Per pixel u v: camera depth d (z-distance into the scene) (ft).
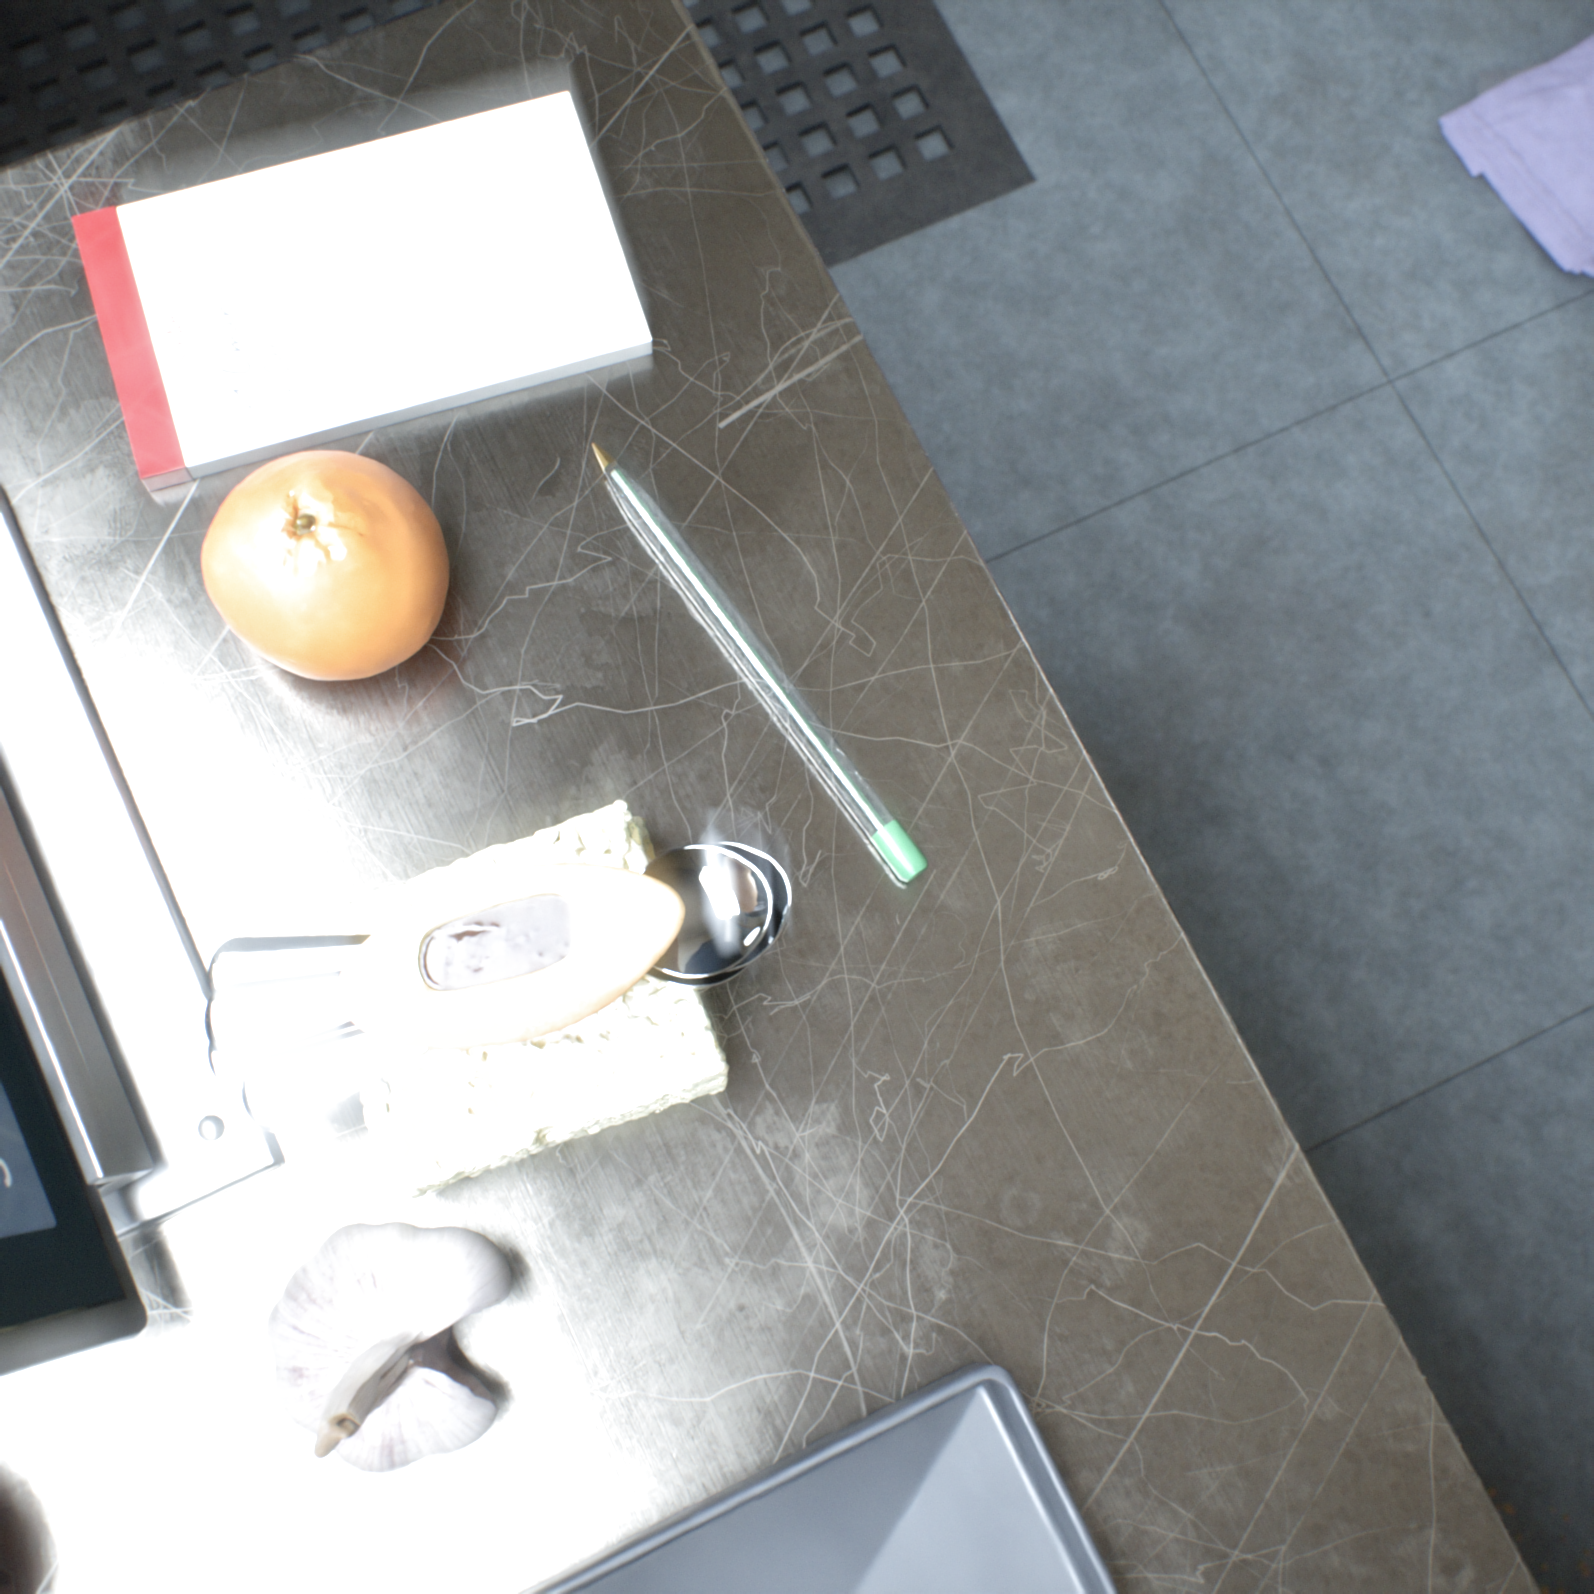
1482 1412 4.389
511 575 1.670
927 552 1.688
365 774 1.623
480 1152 1.435
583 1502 1.488
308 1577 1.468
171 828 1.606
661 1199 1.546
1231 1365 1.529
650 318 1.734
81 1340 1.357
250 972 1.458
